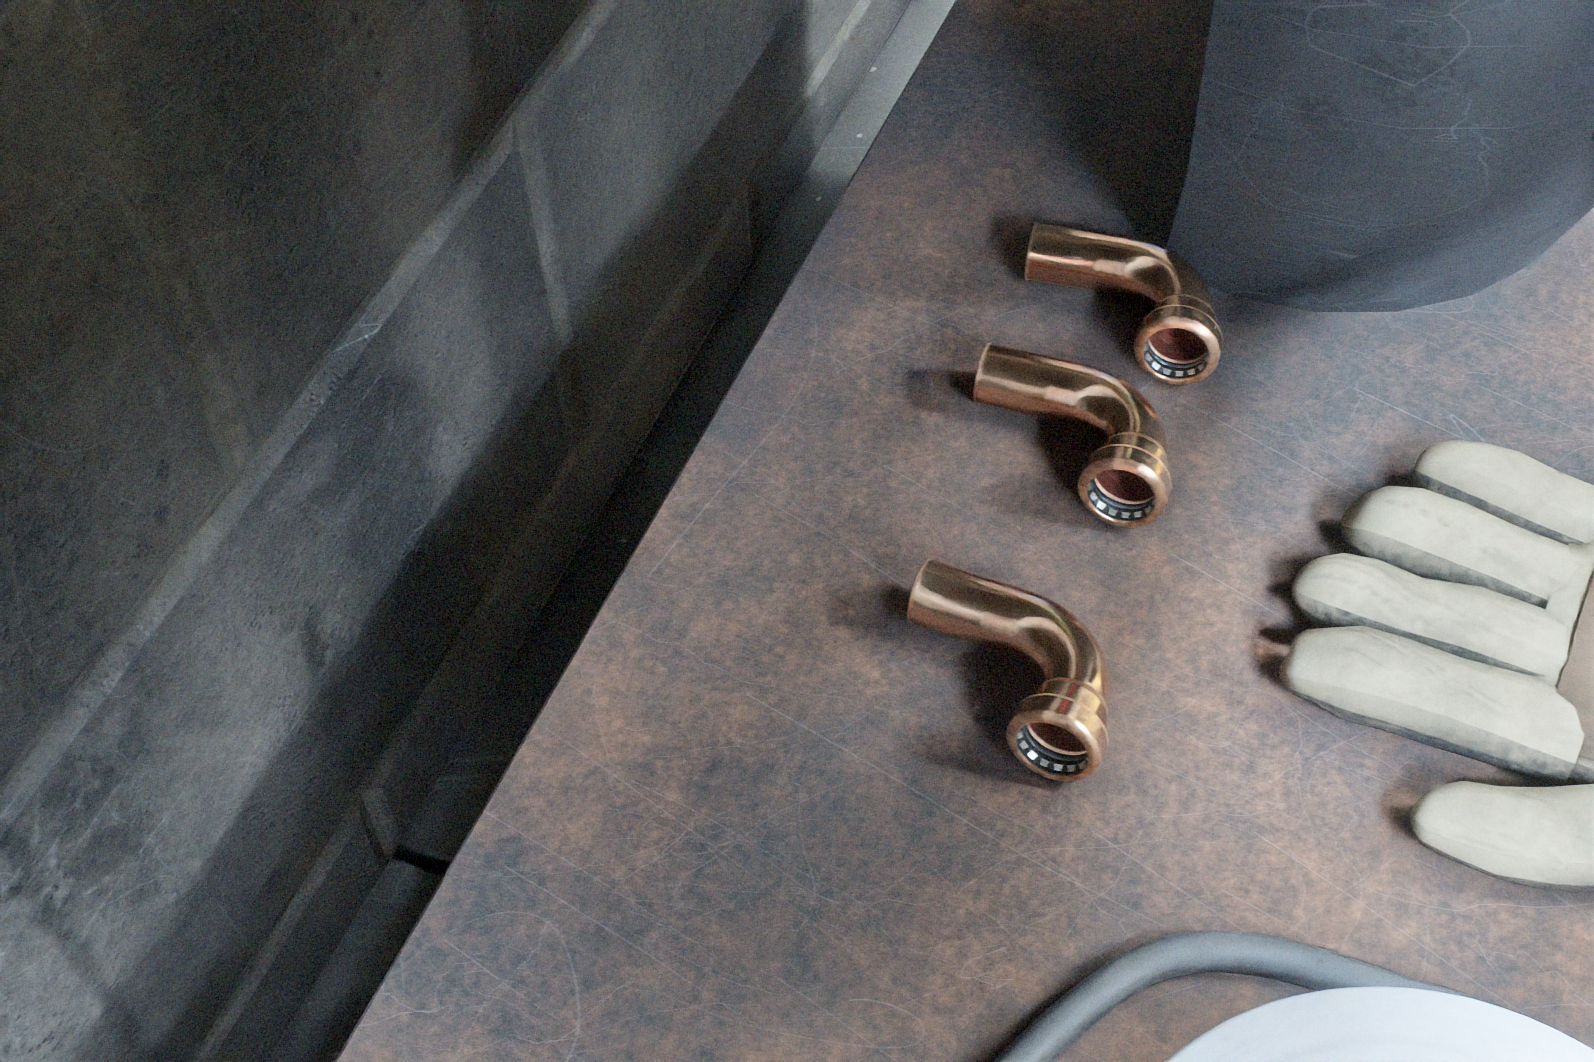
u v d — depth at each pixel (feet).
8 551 1.957
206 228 2.108
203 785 2.418
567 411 3.141
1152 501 2.307
